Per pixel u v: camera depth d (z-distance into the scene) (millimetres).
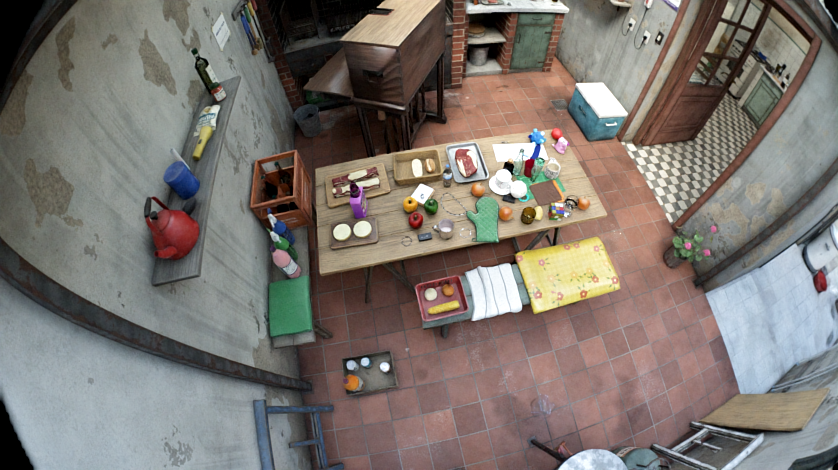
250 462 1200
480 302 1921
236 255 1636
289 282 1954
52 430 317
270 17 2325
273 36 2495
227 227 1585
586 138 3167
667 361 2113
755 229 1737
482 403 2058
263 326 1785
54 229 502
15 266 306
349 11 3067
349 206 1903
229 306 1453
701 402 1928
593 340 2230
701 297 2339
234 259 1605
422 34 2010
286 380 1735
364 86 2104
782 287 2316
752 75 3314
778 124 1337
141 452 624
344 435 1959
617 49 2762
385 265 1911
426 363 2194
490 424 1990
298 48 2739
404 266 2334
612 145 3148
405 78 2010
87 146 641
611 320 2294
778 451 903
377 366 2181
